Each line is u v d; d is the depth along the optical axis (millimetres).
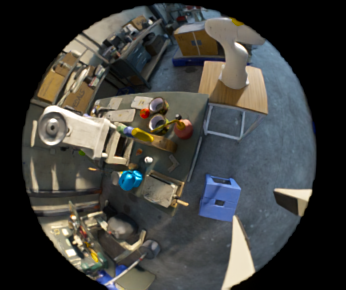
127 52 941
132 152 573
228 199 608
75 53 505
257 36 112
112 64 1040
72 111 586
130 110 615
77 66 807
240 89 442
